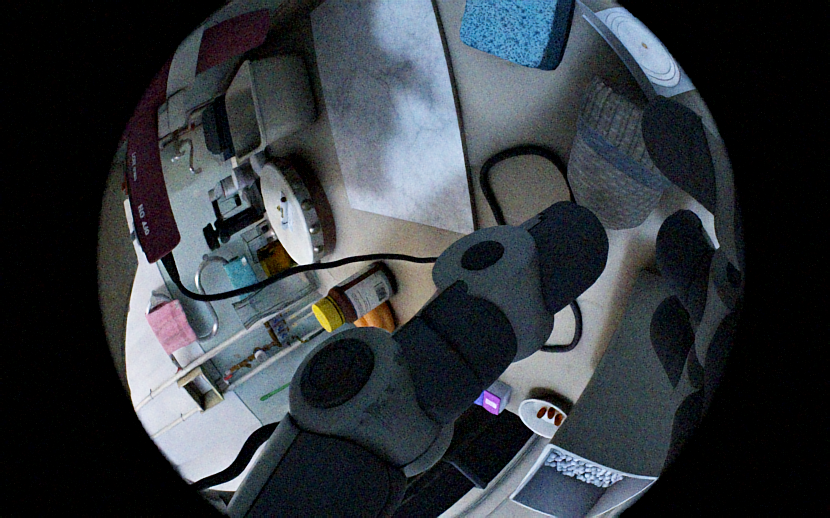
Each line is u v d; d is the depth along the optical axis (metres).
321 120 0.390
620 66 0.126
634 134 0.108
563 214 0.075
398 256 0.322
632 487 0.087
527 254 0.068
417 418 0.057
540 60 0.142
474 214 0.281
